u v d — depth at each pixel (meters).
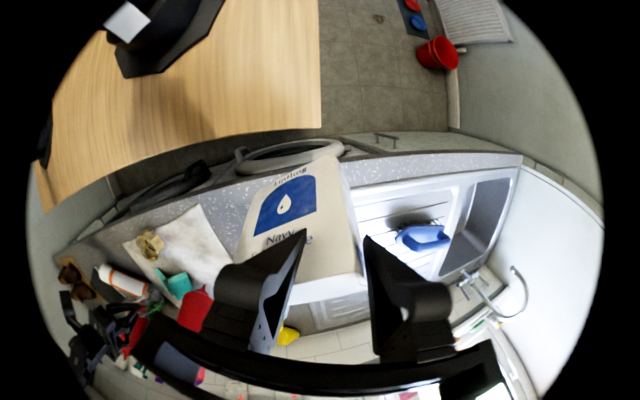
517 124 0.527
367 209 0.367
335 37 0.761
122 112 0.142
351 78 0.932
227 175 0.668
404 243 0.374
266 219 0.180
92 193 0.617
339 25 0.709
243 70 0.173
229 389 0.406
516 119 0.518
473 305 0.538
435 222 0.400
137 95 0.140
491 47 0.374
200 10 0.092
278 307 0.093
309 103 0.213
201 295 0.328
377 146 0.604
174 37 0.106
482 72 0.591
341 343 0.568
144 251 0.285
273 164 0.533
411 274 0.080
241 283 0.060
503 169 0.375
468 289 0.613
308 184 0.181
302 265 0.122
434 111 1.098
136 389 0.267
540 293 0.298
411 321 0.056
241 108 0.200
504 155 0.352
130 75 0.110
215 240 0.336
